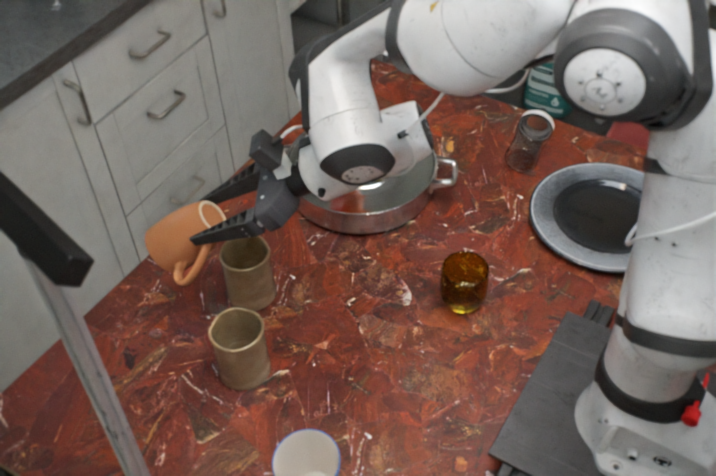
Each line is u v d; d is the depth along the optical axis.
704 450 1.111
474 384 1.323
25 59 1.589
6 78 1.549
